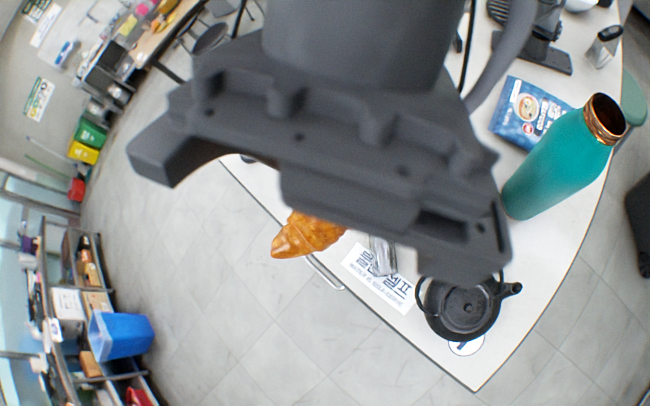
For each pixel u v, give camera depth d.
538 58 0.357
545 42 0.314
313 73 0.055
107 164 2.642
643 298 0.508
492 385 0.788
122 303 1.819
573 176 0.155
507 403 0.723
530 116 0.333
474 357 0.309
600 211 0.767
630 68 0.710
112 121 3.027
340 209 0.054
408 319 0.366
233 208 1.528
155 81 2.632
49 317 0.990
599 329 0.622
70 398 0.687
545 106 0.324
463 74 0.075
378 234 0.055
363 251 0.420
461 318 0.270
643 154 0.651
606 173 0.278
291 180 0.052
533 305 0.294
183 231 1.659
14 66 1.185
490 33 0.427
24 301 2.153
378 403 0.950
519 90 0.349
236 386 1.217
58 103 2.210
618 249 0.673
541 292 0.294
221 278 1.435
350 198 0.051
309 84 0.051
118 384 1.439
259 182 0.536
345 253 0.431
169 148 0.064
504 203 0.328
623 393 0.366
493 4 0.420
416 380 0.928
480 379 0.293
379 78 0.054
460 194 0.050
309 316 1.189
